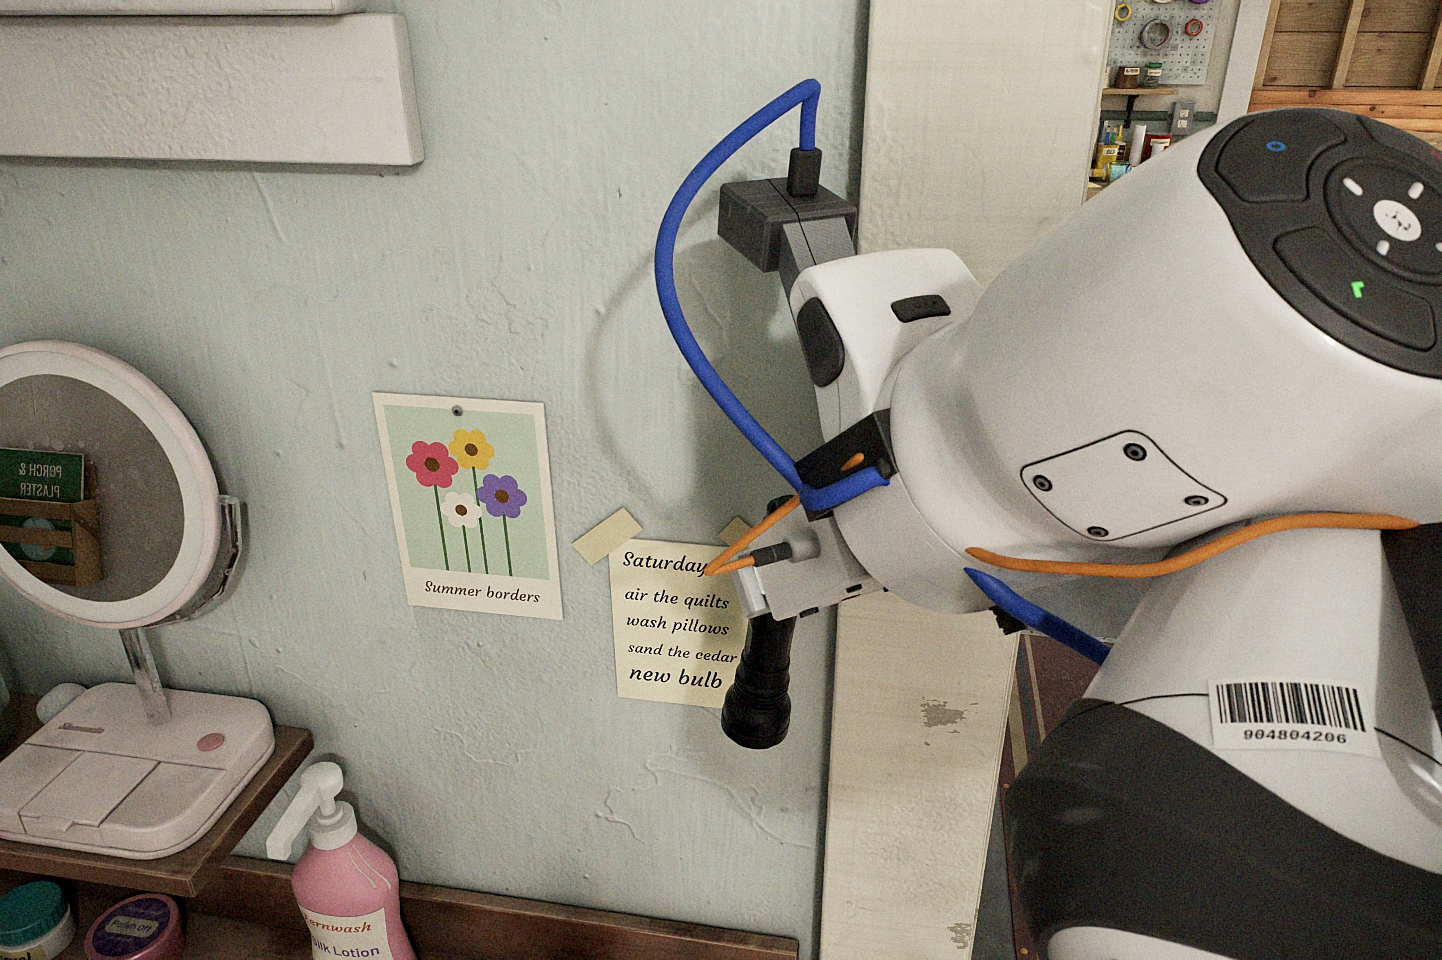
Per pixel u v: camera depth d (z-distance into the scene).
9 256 0.588
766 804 0.670
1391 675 0.204
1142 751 0.208
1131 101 3.764
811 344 0.346
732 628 0.610
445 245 0.536
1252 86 3.719
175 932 0.764
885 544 0.313
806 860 0.686
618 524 0.591
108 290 0.586
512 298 0.543
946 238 0.469
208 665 0.707
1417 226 0.197
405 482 0.606
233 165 0.538
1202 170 0.203
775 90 0.473
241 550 0.604
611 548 0.600
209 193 0.548
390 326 0.564
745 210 0.394
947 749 0.598
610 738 0.669
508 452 0.584
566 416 0.569
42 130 0.532
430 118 0.508
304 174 0.533
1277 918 0.177
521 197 0.517
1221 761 0.198
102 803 0.612
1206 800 0.193
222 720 0.680
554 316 0.543
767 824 0.678
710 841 0.694
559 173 0.508
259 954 0.777
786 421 0.546
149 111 0.516
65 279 0.588
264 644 0.688
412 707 0.689
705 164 0.359
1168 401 0.209
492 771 0.702
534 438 0.576
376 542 0.632
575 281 0.532
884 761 0.611
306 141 0.508
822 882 0.692
